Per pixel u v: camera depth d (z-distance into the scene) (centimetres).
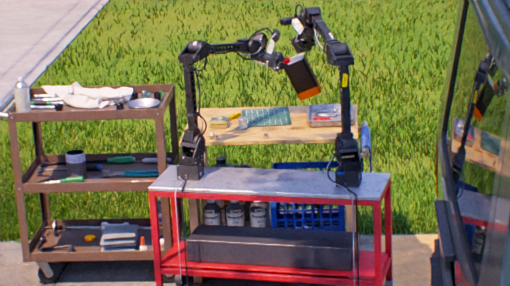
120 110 556.6
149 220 615.9
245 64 959.2
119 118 557.7
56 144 792.1
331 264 533.1
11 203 694.1
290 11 1163.8
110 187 567.6
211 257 546.7
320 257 533.5
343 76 519.6
